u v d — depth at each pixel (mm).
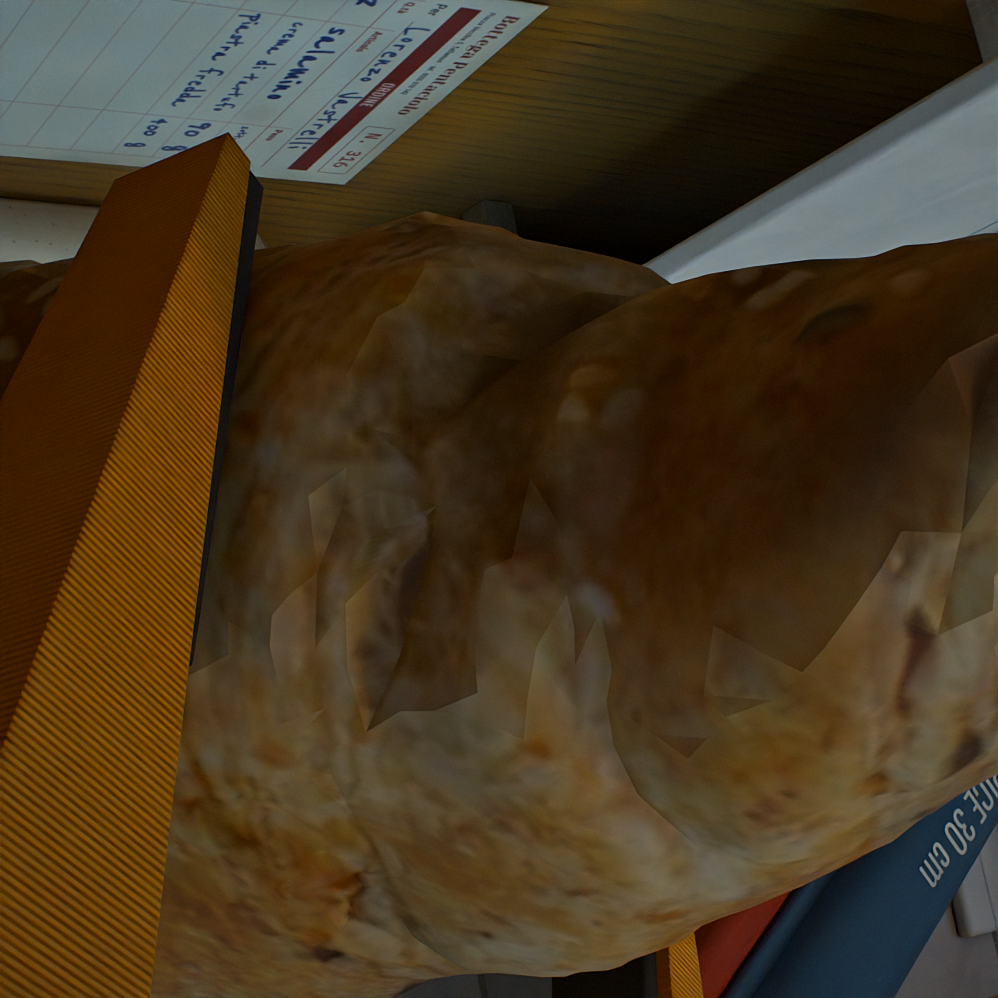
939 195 479
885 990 629
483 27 469
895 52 534
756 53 517
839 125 579
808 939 629
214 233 94
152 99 473
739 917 625
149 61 453
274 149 515
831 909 638
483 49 481
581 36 487
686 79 525
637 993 121
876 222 490
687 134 563
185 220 93
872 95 561
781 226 479
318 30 455
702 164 589
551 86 513
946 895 662
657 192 605
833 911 637
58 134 481
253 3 436
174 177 98
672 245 656
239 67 465
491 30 472
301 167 530
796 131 577
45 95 460
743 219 480
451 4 455
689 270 499
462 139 536
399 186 560
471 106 516
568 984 124
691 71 521
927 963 836
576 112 533
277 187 544
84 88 460
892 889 646
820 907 642
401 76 487
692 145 572
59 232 513
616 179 587
